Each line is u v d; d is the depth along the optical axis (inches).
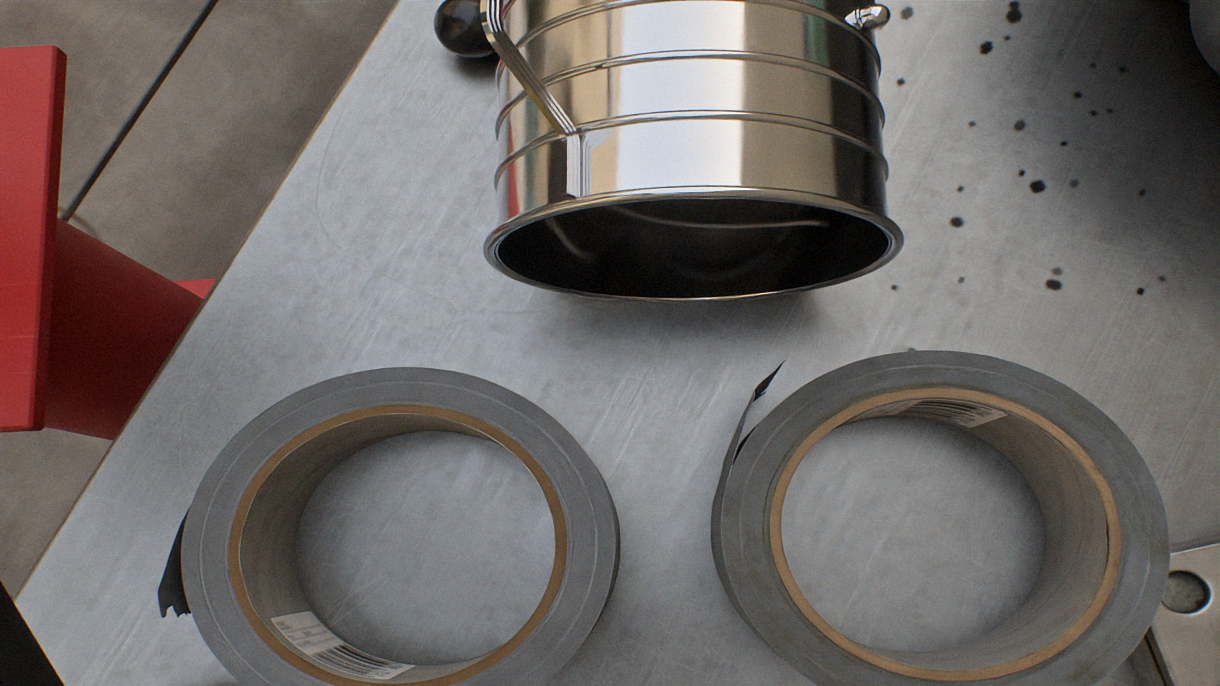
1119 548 10.94
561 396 13.33
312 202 14.07
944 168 13.85
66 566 13.07
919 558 12.71
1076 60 14.13
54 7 52.83
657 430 13.19
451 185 14.05
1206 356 13.14
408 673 11.74
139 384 28.17
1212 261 13.42
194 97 51.38
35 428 19.35
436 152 14.17
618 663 12.56
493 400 11.56
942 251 13.58
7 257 19.93
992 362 11.44
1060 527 12.24
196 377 13.57
